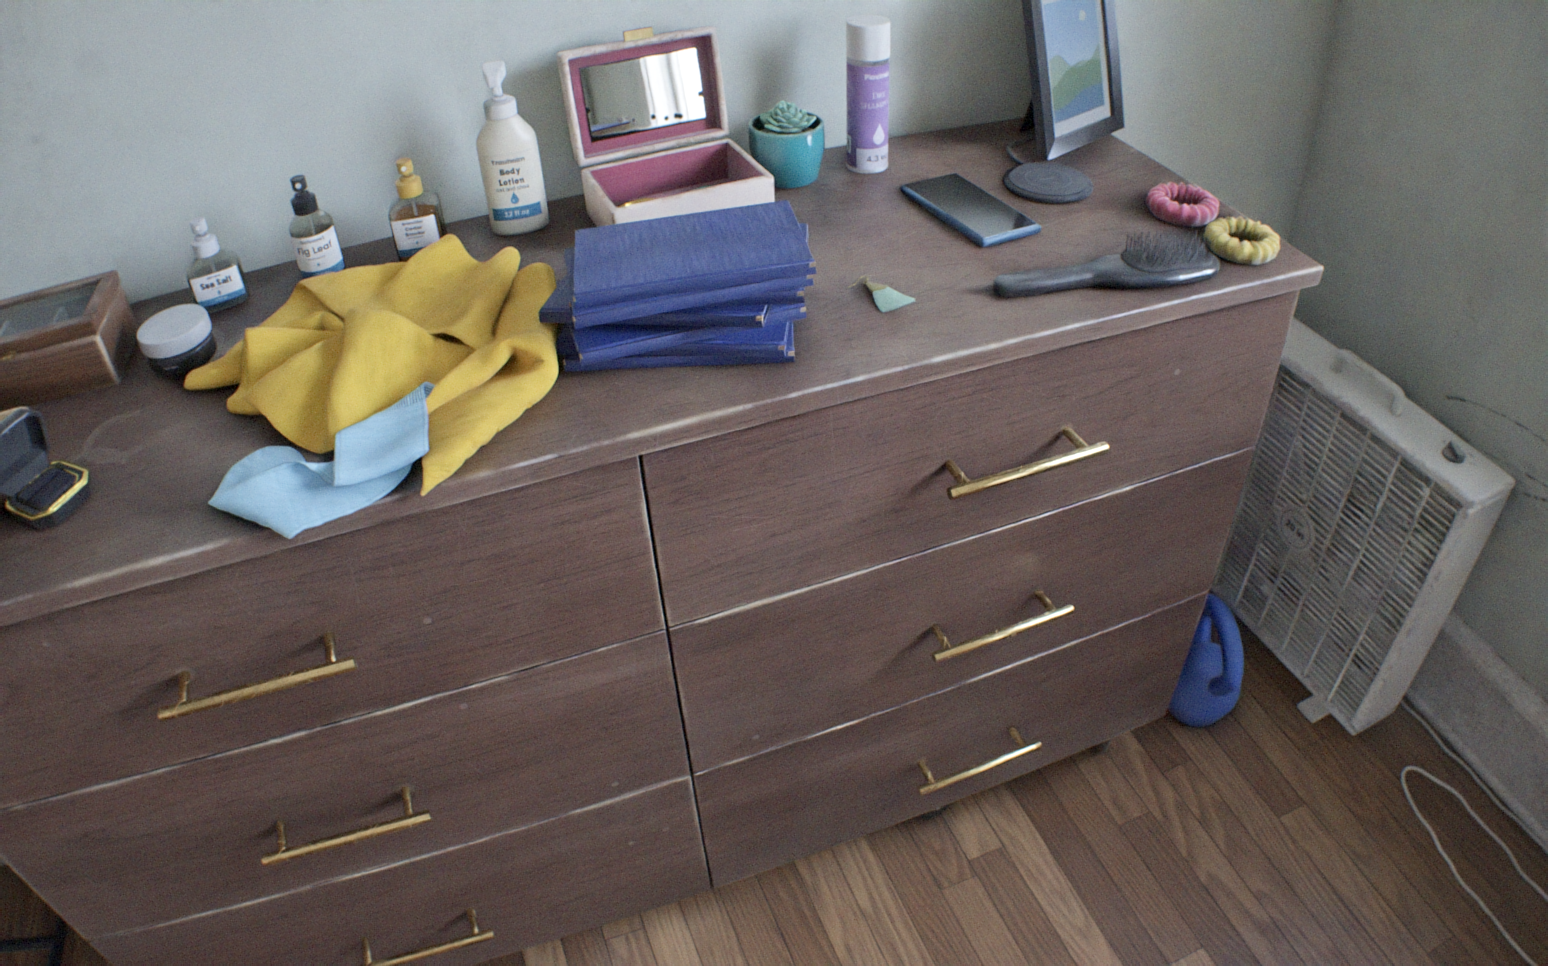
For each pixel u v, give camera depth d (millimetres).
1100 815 1464
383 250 1053
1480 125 1221
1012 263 981
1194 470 1109
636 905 1218
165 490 752
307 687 828
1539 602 1313
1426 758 1491
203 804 861
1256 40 1372
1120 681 1324
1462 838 1372
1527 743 1360
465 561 814
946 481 966
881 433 899
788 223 873
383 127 1028
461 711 911
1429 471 1266
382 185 1064
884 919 1353
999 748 1306
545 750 984
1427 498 1282
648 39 1034
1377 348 1514
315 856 957
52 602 672
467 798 985
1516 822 1381
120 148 925
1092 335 908
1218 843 1412
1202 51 1351
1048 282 922
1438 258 1355
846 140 1149
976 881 1392
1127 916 1334
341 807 928
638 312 802
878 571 1006
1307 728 1558
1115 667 1297
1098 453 957
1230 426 1087
